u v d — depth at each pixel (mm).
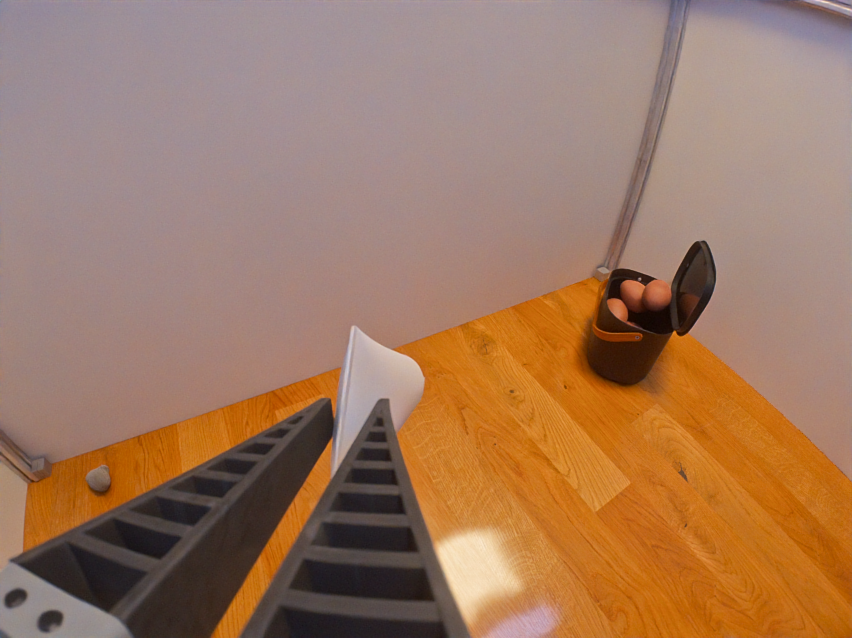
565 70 564
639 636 368
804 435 595
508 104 558
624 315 743
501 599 422
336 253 573
